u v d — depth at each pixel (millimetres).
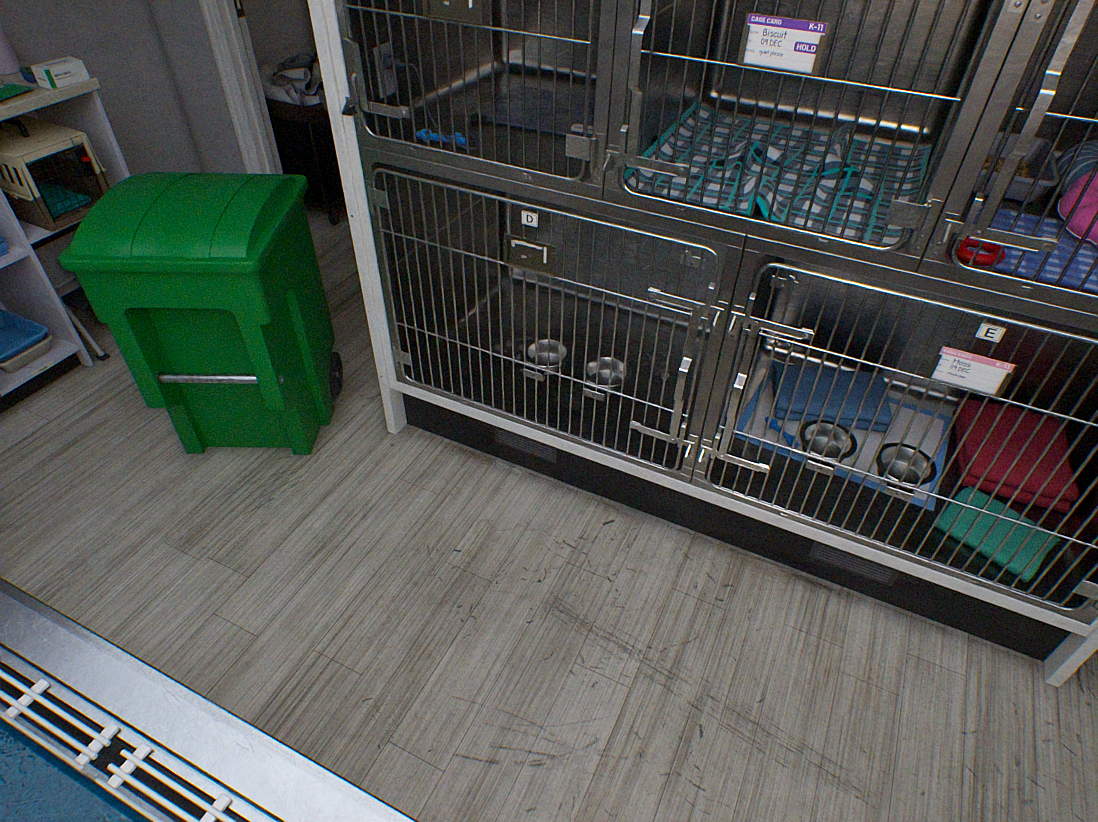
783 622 1880
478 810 1522
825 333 2244
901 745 1644
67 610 1865
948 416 2134
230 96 2886
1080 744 1654
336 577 1958
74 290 2610
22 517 2093
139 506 2134
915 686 1753
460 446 2353
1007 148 1680
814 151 1703
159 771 713
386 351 2155
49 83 2199
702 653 1809
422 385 2154
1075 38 996
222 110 2973
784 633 1856
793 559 1990
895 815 1531
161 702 762
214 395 2177
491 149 1686
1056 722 1692
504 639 1827
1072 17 984
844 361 2273
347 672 1751
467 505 2162
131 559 1989
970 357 1347
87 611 1864
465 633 1838
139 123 2917
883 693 1738
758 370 2284
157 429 2385
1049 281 1241
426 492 2198
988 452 1898
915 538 1783
